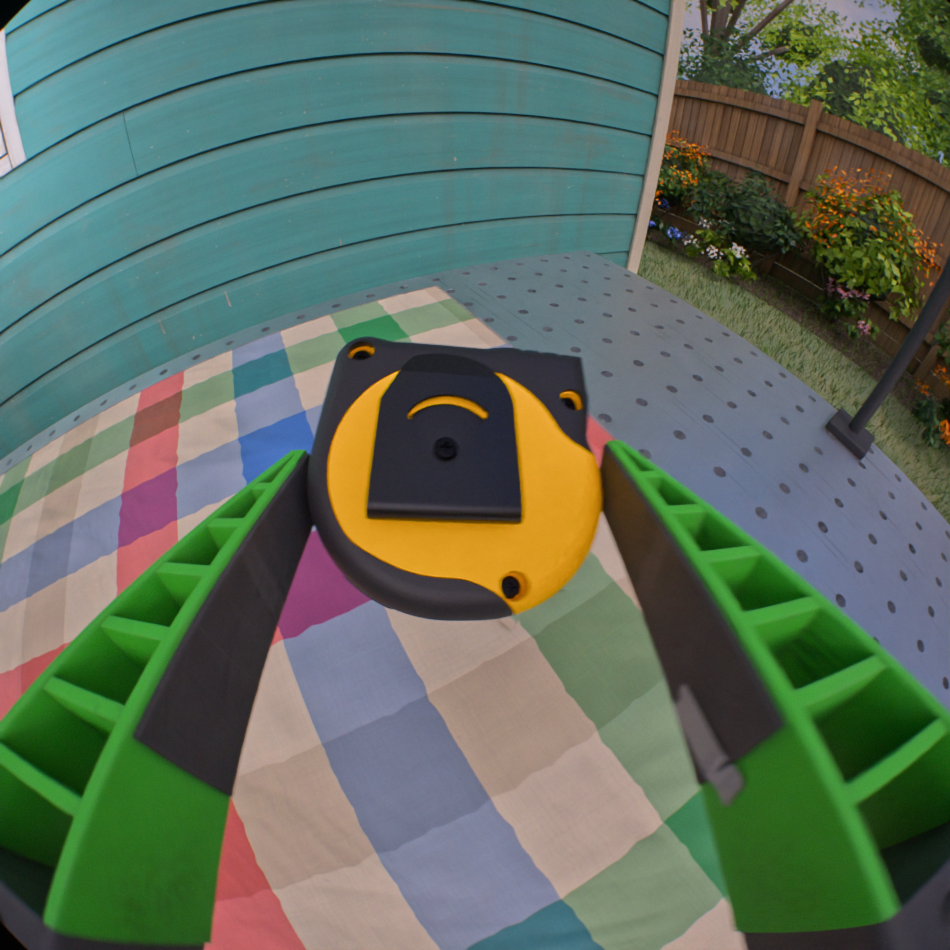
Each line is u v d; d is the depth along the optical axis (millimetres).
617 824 143
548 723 181
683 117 2772
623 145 733
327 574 233
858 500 283
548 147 669
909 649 183
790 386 398
